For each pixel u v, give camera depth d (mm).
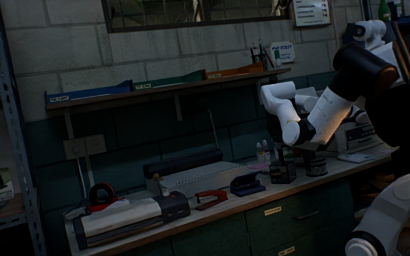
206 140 1890
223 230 1239
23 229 1524
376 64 922
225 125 1942
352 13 2346
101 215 1166
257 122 2028
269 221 1321
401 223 1155
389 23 1991
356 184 1958
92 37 1649
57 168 1582
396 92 1030
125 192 1708
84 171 1629
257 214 1299
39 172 1551
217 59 1923
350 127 1721
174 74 1818
